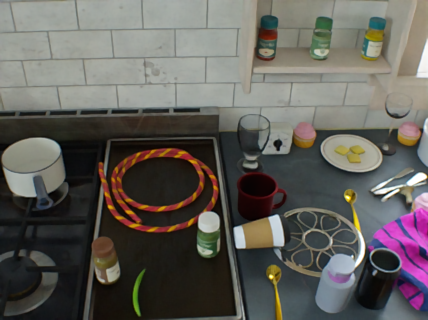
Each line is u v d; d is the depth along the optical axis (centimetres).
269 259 102.6
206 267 99.8
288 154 130.9
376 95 132.9
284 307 93.3
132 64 124.0
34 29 116.1
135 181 119.8
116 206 112.9
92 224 113.6
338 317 91.6
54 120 127.5
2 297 91.8
